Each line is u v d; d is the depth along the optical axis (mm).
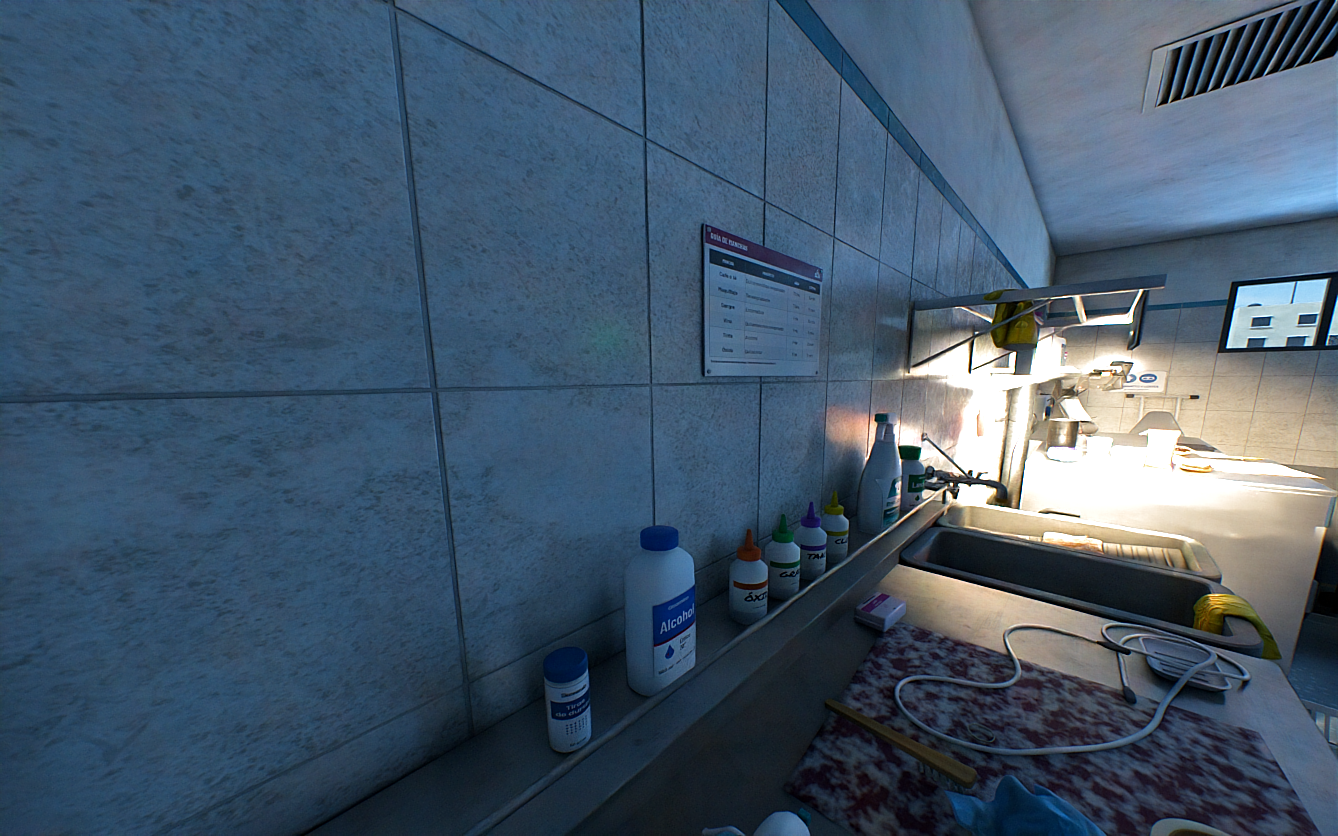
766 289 575
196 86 212
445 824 280
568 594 404
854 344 808
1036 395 3255
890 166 837
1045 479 1750
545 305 356
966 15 1074
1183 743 559
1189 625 1020
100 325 199
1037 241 2491
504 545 353
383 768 307
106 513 206
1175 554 1234
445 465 314
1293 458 2766
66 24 184
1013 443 2317
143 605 217
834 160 677
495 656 358
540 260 348
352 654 285
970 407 1647
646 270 430
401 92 272
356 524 278
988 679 678
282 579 255
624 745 340
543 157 341
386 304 277
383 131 266
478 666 349
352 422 271
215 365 227
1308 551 1348
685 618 402
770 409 622
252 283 233
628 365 425
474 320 317
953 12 1001
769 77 535
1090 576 1128
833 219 696
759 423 608
